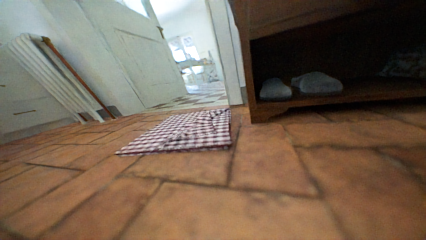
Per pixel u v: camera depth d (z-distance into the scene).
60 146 0.572
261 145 0.306
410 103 0.377
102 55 0.881
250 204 0.176
